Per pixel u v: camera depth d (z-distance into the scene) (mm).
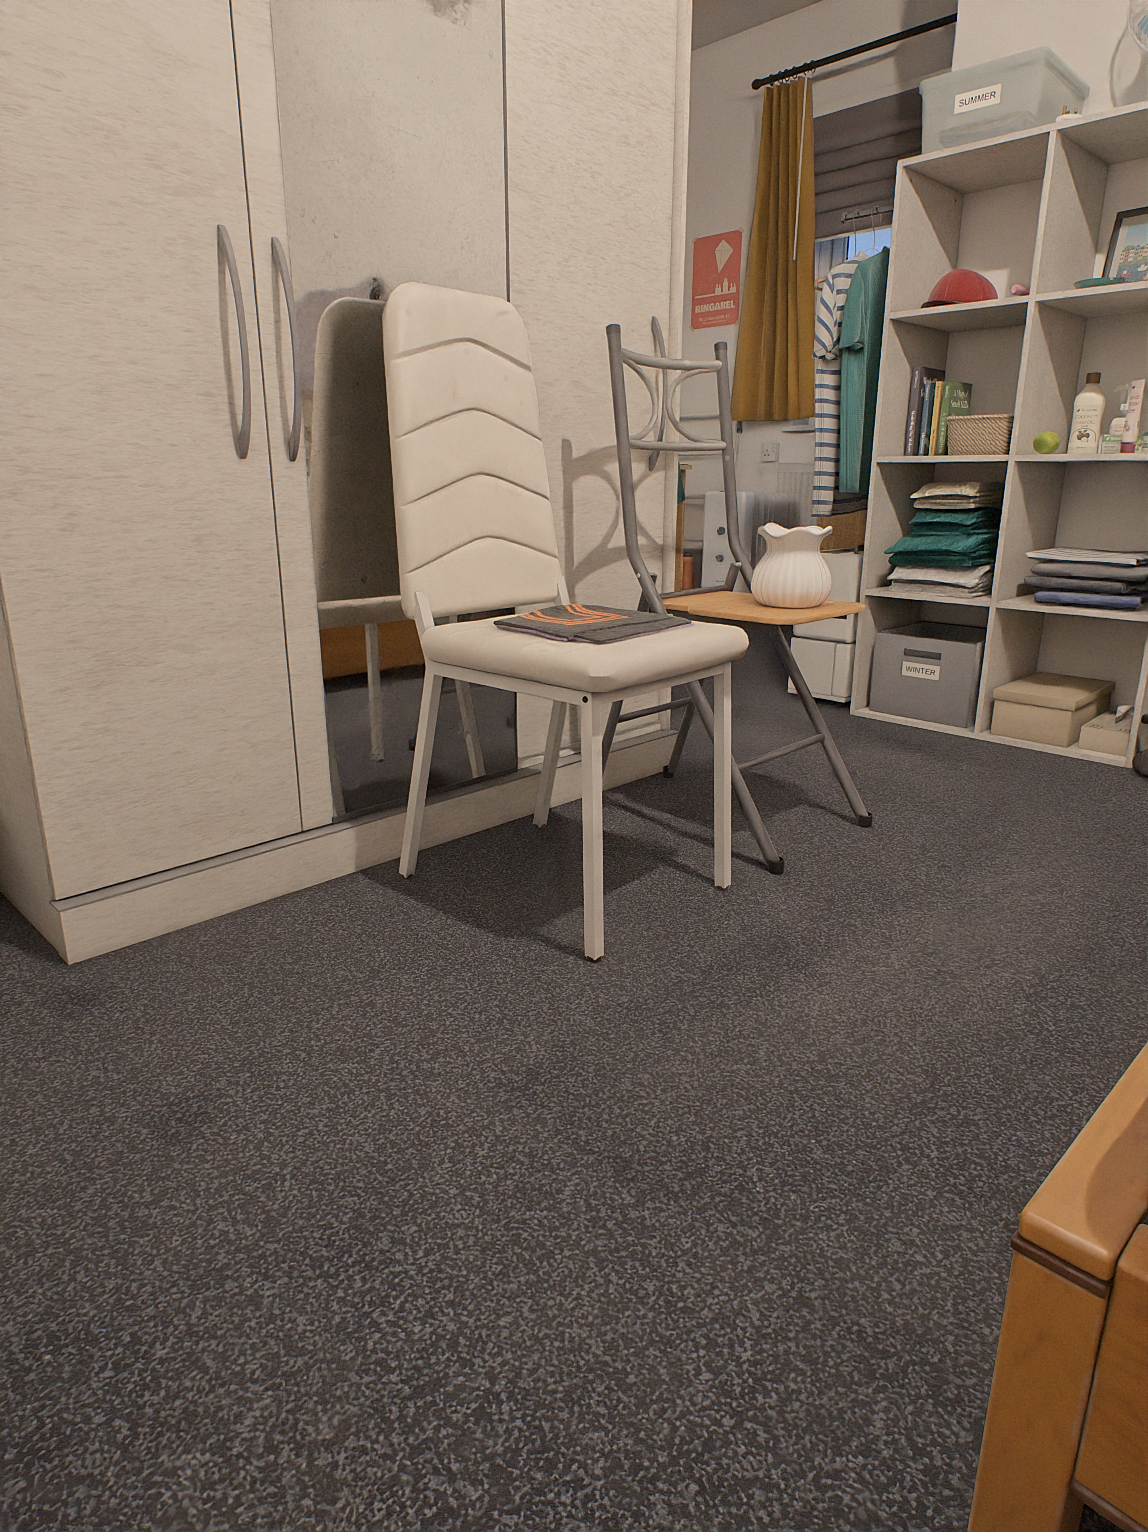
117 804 1415
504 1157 999
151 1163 989
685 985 1336
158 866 1479
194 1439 707
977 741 2563
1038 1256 521
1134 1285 491
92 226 1239
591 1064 1157
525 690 1382
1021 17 2493
